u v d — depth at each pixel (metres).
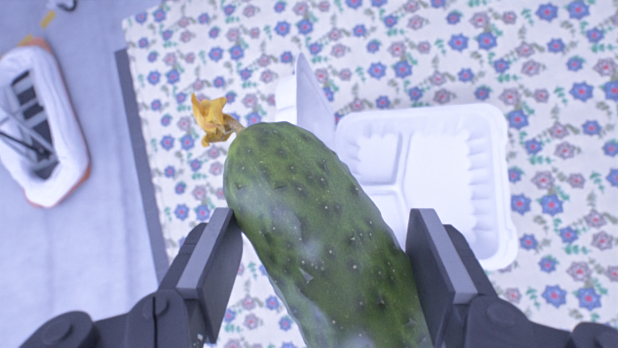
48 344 0.067
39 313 1.404
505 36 0.466
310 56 0.522
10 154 1.471
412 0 0.499
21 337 1.409
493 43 0.468
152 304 0.073
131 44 0.593
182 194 0.540
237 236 0.113
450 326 0.081
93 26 1.514
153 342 0.067
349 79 0.505
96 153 1.435
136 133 0.574
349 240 0.098
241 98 0.538
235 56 0.549
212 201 0.528
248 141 0.110
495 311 0.069
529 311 0.423
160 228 0.545
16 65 1.501
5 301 1.445
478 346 0.064
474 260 0.091
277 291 0.106
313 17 0.528
